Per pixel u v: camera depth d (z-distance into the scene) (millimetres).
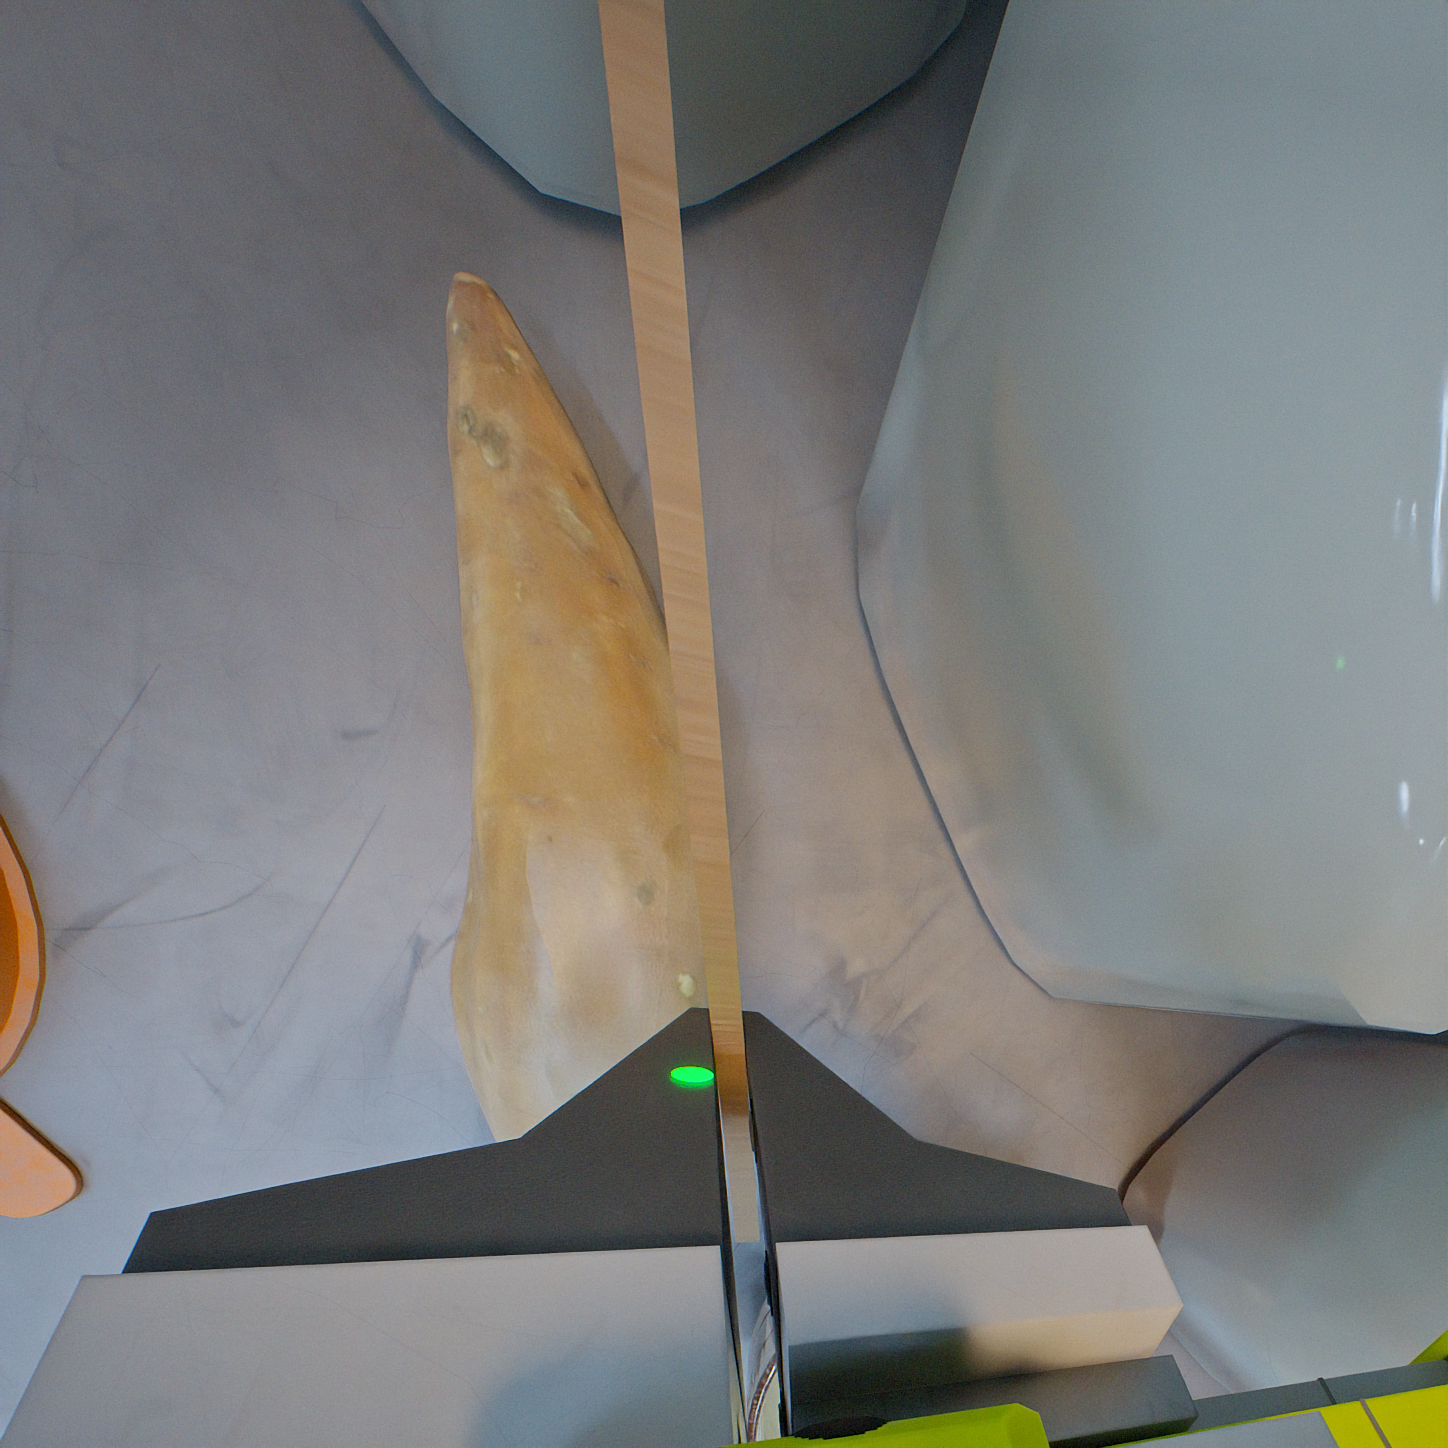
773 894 235
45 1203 193
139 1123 196
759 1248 273
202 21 145
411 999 209
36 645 163
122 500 161
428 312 168
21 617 161
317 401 166
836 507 208
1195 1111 328
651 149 52
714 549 201
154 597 167
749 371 192
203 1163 204
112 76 143
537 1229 63
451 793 198
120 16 141
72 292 150
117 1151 196
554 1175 69
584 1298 58
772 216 184
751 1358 238
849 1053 261
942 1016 269
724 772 219
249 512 168
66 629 164
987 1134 293
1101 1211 85
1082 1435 75
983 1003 274
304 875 192
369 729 187
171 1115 198
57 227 147
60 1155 192
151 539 164
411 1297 55
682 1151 76
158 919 185
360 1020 206
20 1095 186
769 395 195
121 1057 191
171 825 180
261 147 152
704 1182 72
